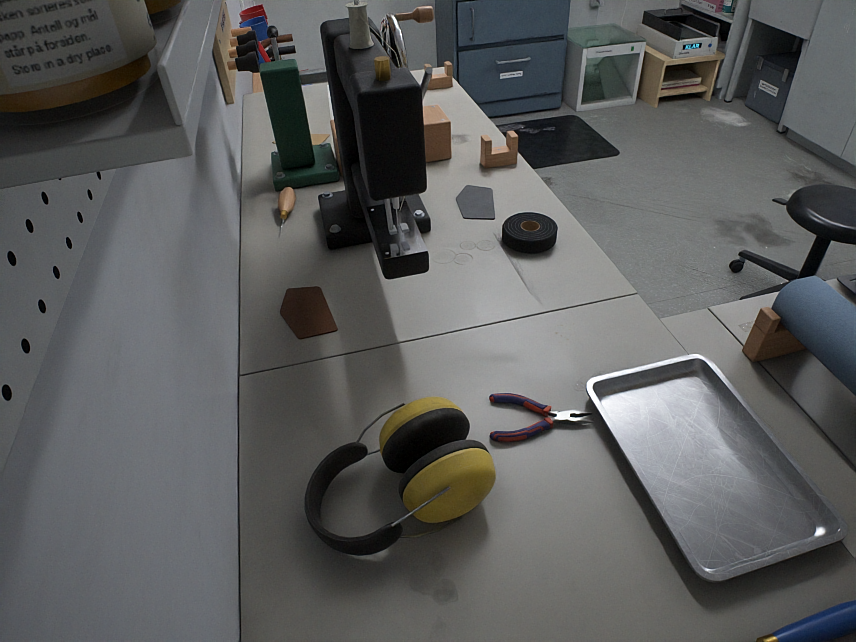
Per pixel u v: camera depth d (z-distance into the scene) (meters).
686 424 0.647
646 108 3.535
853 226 1.706
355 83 0.577
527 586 0.520
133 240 0.440
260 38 1.579
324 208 0.996
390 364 0.745
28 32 0.119
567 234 0.951
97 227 0.373
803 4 2.821
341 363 0.750
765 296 0.809
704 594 0.504
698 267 2.287
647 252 2.381
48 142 0.127
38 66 0.123
